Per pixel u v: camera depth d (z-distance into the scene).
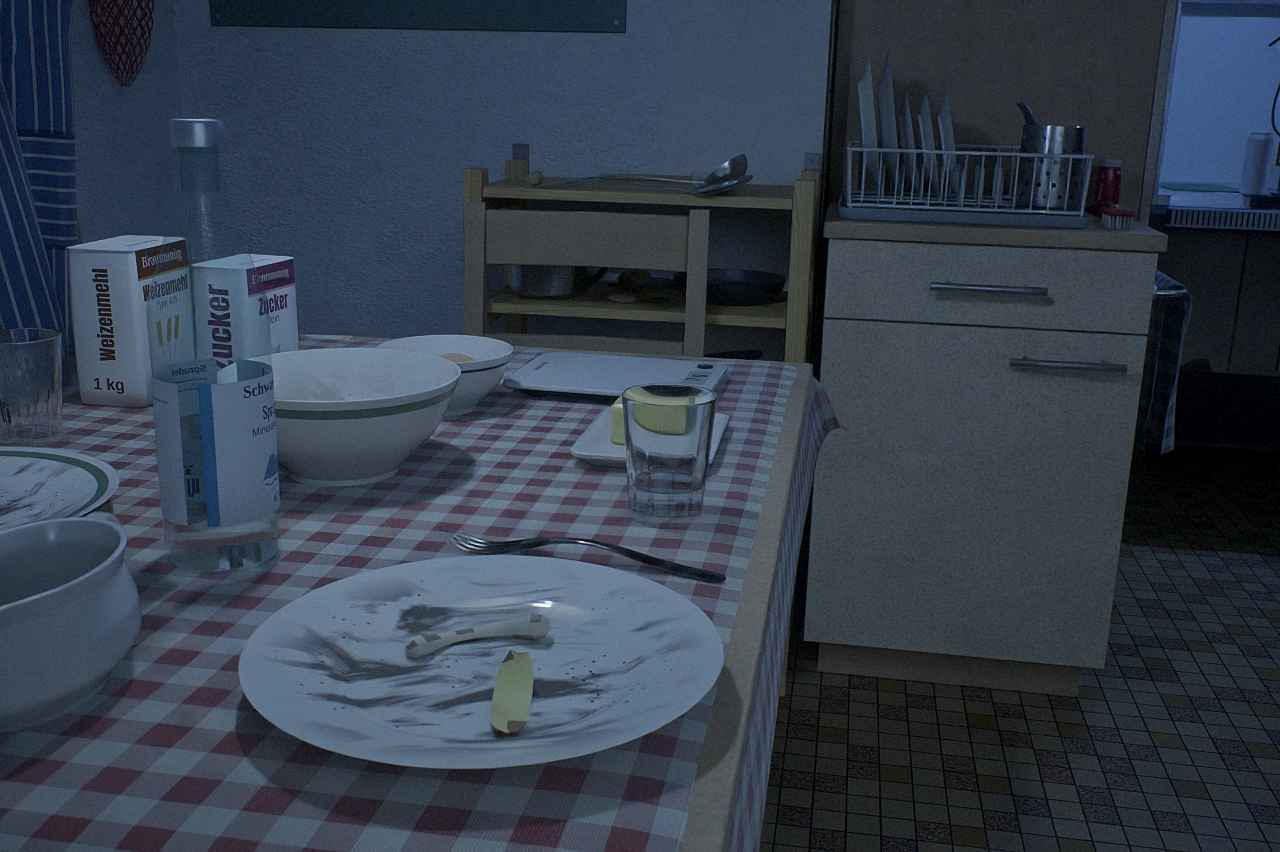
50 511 0.887
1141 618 2.629
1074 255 2.038
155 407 0.797
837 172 2.454
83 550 0.700
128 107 2.325
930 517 2.191
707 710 0.655
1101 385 2.084
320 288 2.553
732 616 0.773
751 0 2.267
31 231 1.927
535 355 1.495
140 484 0.993
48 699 0.604
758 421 1.222
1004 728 2.156
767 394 1.333
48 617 0.602
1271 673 2.390
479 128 2.413
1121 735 2.142
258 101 2.475
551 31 2.336
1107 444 2.107
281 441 0.956
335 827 0.540
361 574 0.761
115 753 0.595
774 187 2.257
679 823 0.553
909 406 2.148
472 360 1.254
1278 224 2.912
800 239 2.038
